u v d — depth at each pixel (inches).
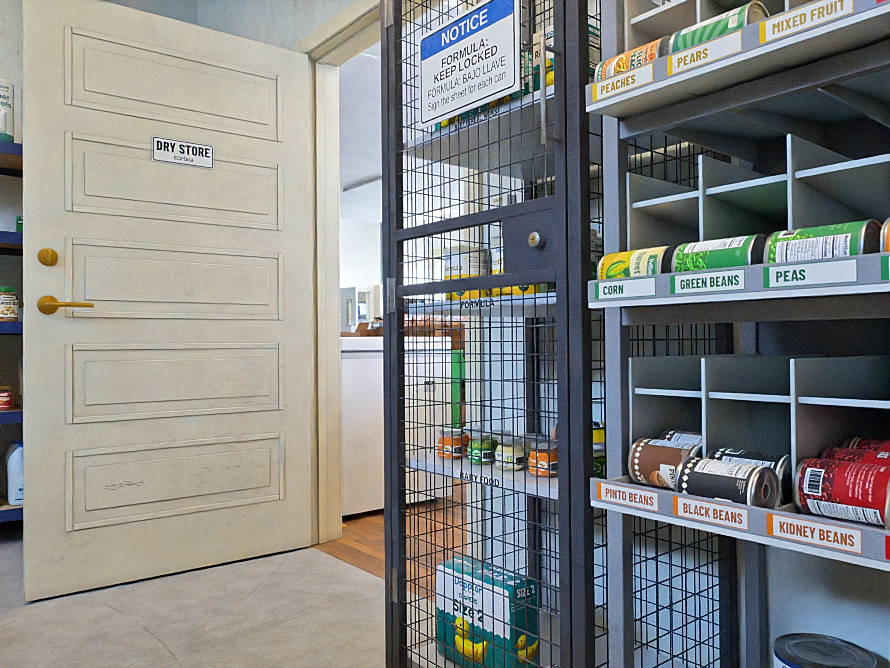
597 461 50.99
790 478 36.84
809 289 31.63
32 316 89.36
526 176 71.57
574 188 45.31
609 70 40.68
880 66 32.46
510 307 52.08
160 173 98.87
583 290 45.03
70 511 91.48
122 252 95.88
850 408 40.54
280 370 109.21
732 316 37.97
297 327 111.20
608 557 44.15
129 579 95.79
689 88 38.33
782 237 33.28
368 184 465.18
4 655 74.17
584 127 45.34
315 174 115.72
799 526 31.95
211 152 103.12
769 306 36.39
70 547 91.55
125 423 95.78
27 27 89.51
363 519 130.47
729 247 35.18
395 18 61.23
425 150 61.62
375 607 86.78
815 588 52.38
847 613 50.66
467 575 58.57
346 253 607.56
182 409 100.36
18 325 115.42
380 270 624.97
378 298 618.89
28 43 89.55
